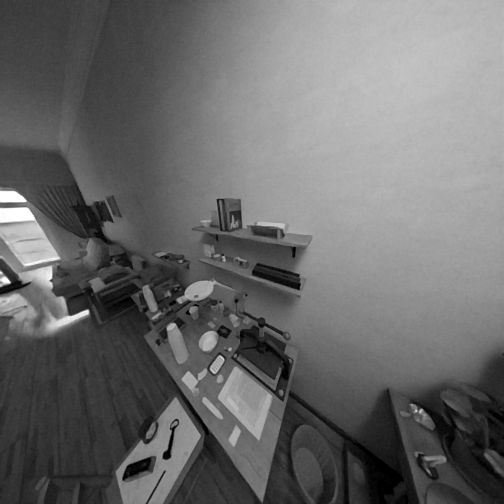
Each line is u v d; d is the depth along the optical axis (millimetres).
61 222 4200
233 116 700
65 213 4200
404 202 461
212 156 863
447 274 459
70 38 1236
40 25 1144
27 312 2375
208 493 845
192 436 799
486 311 438
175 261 1540
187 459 729
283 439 1024
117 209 2481
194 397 744
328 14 422
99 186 2746
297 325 925
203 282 749
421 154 410
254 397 731
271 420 656
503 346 442
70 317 2231
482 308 441
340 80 453
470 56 324
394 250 516
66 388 1361
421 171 420
